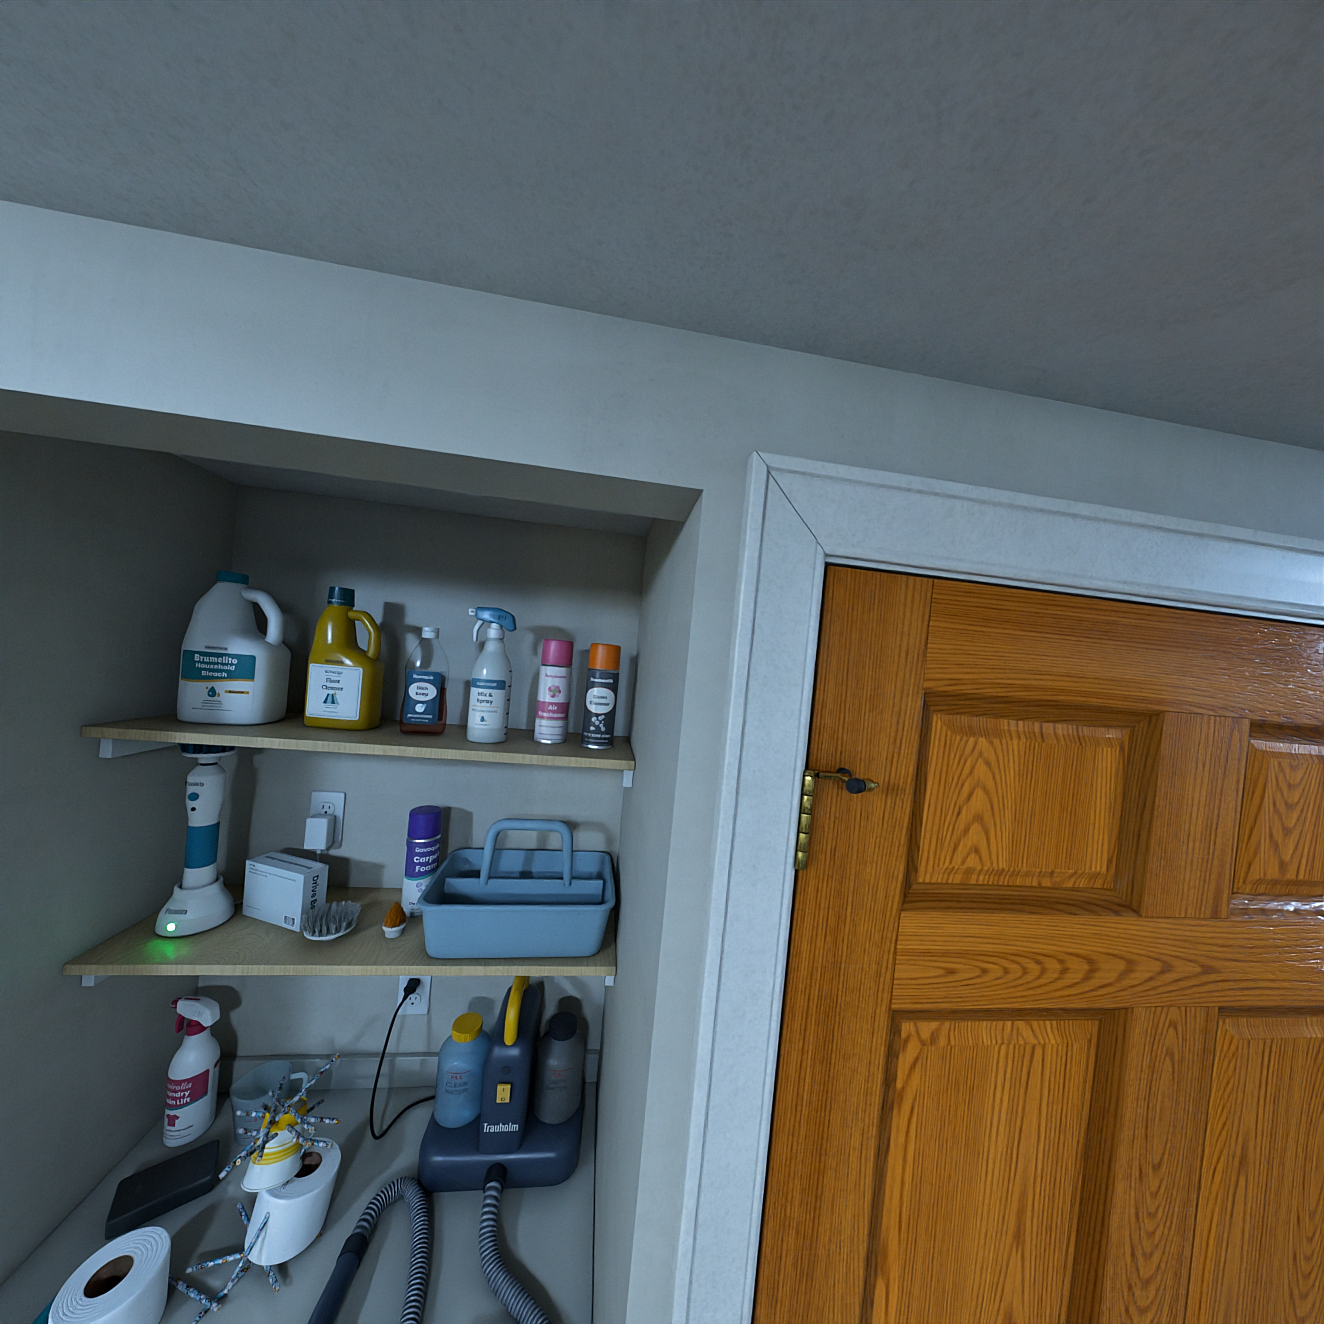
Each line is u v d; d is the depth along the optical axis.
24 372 0.348
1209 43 0.206
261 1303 0.699
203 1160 0.850
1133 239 0.295
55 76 0.260
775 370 0.424
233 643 0.831
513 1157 0.868
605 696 0.931
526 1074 0.876
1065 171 0.261
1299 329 0.351
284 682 0.909
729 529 0.422
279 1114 0.760
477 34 0.225
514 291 0.385
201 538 0.917
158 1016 0.918
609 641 1.105
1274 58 0.208
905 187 0.277
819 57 0.222
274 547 1.005
